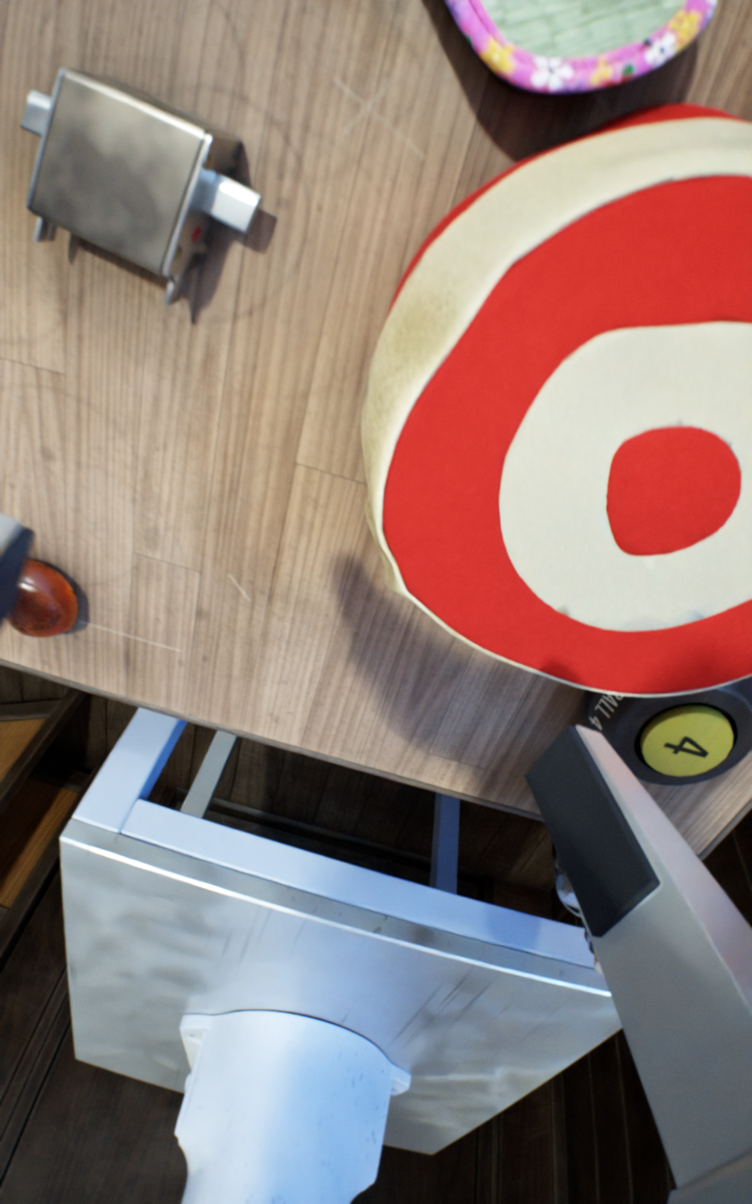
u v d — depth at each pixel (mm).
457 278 156
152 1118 958
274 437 248
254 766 1409
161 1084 588
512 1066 453
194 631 307
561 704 301
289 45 178
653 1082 74
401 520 180
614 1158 922
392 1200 941
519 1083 471
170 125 169
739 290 143
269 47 178
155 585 295
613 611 193
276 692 321
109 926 411
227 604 295
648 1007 79
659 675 205
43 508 280
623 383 158
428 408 163
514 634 199
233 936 393
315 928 374
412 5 168
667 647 199
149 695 335
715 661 201
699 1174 63
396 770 341
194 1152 393
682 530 175
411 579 191
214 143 174
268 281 217
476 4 140
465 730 318
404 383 166
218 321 227
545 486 171
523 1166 1022
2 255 222
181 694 331
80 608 309
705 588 186
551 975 379
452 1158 1013
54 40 181
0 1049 972
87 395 248
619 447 165
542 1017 403
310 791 1430
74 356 240
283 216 205
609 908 89
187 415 248
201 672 321
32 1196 810
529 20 141
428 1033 436
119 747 423
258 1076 416
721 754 265
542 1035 418
